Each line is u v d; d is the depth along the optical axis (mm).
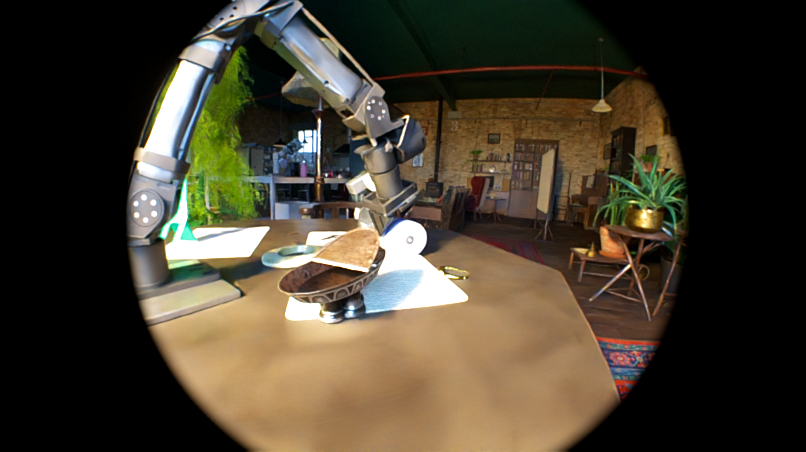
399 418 157
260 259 455
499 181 7414
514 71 5193
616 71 3530
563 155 6679
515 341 249
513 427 149
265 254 458
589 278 2372
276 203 3493
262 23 289
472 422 155
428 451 133
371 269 276
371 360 215
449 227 3391
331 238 639
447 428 150
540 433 142
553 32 3520
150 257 252
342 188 8742
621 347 1234
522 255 3115
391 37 4186
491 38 3987
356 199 3129
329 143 9393
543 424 149
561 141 6645
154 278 257
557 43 3825
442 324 279
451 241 681
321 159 1935
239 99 1237
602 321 1551
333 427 146
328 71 352
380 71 5709
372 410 162
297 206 3568
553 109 6595
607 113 5676
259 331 241
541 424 149
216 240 558
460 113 7523
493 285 395
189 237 528
